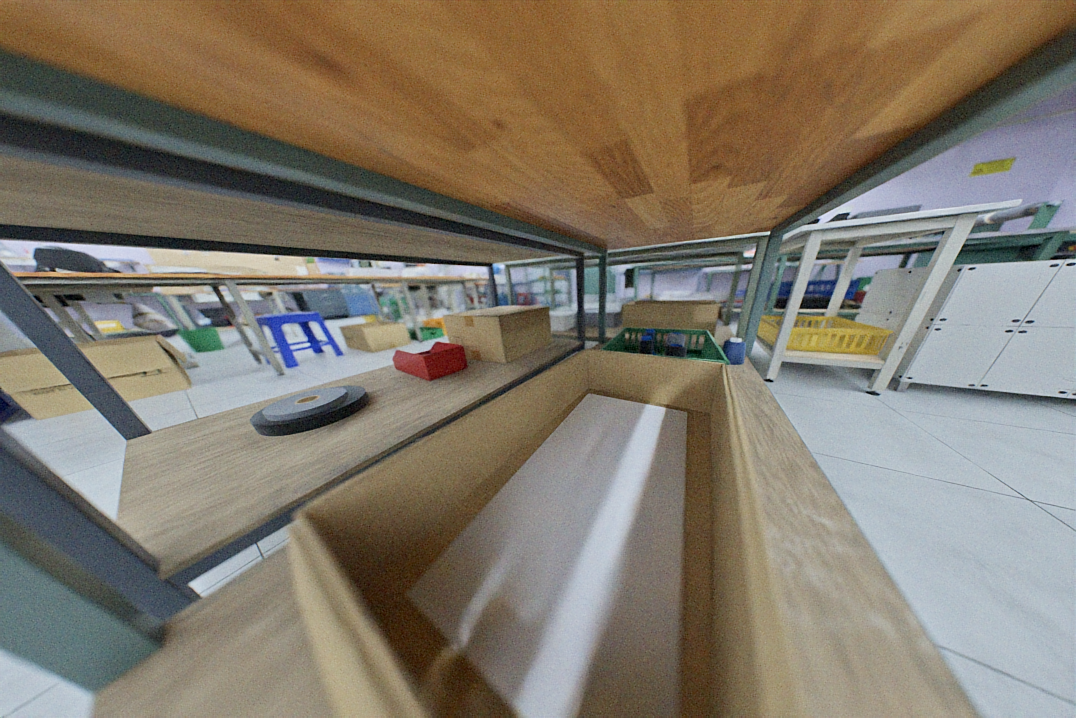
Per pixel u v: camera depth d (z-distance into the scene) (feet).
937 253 2.336
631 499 1.010
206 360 6.110
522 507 0.996
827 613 0.666
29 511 0.656
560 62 0.509
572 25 0.438
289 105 0.590
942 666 0.569
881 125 0.780
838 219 2.541
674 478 1.107
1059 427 2.171
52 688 0.940
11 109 0.474
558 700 0.528
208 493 1.182
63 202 1.071
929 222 2.272
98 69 0.479
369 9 0.399
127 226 1.435
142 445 1.611
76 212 1.190
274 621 0.702
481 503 1.037
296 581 0.574
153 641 0.648
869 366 2.819
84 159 0.655
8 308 1.338
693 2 0.410
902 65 0.555
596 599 0.695
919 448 1.993
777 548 0.831
